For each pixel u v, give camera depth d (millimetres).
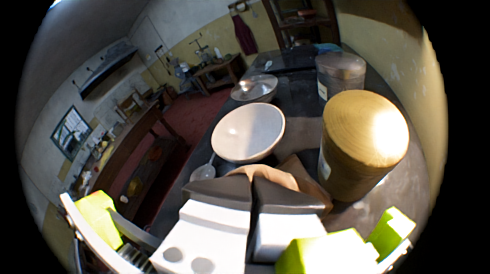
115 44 2461
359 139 75
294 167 185
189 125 2295
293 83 360
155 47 2855
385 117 67
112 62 2031
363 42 253
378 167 54
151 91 3229
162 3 1791
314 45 521
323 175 135
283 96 336
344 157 81
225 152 233
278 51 648
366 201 97
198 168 261
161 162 1481
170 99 3683
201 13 1893
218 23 1990
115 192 1860
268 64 498
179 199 239
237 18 1792
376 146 62
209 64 2668
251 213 60
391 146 52
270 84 365
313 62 371
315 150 195
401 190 60
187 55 2797
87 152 2058
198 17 1975
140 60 3333
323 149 123
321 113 240
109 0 765
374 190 97
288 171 187
